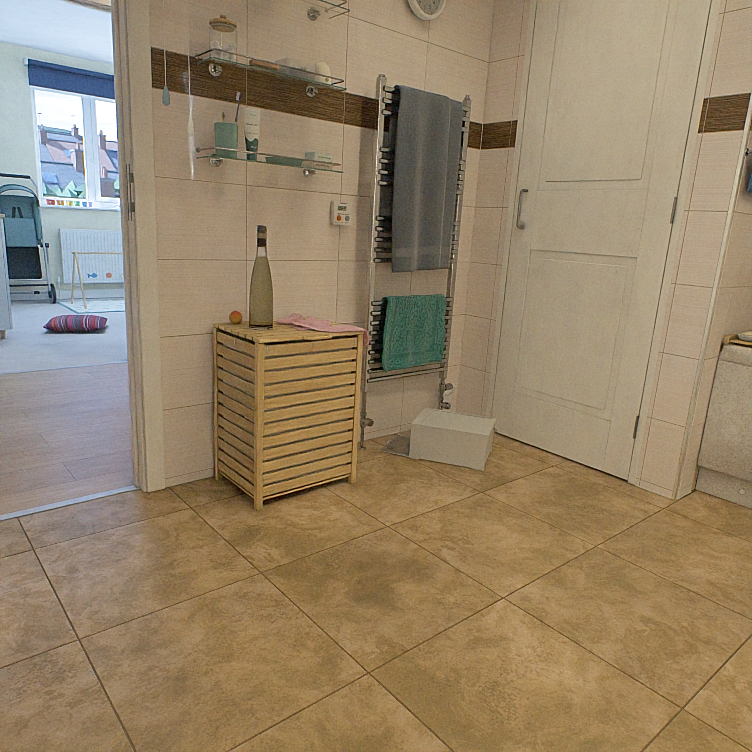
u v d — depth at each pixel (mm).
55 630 1341
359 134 2261
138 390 1950
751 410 2093
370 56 2214
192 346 2023
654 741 1133
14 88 5582
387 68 2274
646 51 2096
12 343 4107
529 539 1858
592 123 2278
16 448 2333
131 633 1344
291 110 2060
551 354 2536
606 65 2210
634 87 2142
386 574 1628
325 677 1247
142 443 1986
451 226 2547
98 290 6447
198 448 2124
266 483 1940
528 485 2258
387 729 1126
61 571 1559
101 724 1102
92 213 6247
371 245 2313
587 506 2109
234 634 1360
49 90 5711
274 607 1463
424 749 1088
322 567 1644
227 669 1253
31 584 1499
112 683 1199
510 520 1975
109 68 6046
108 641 1315
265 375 1845
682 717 1194
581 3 2256
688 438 2154
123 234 1852
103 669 1234
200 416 2101
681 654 1377
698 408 2149
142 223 1814
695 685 1283
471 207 2742
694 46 1976
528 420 2666
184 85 1816
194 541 1739
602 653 1366
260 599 1491
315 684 1226
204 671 1244
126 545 1698
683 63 2008
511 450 2612
